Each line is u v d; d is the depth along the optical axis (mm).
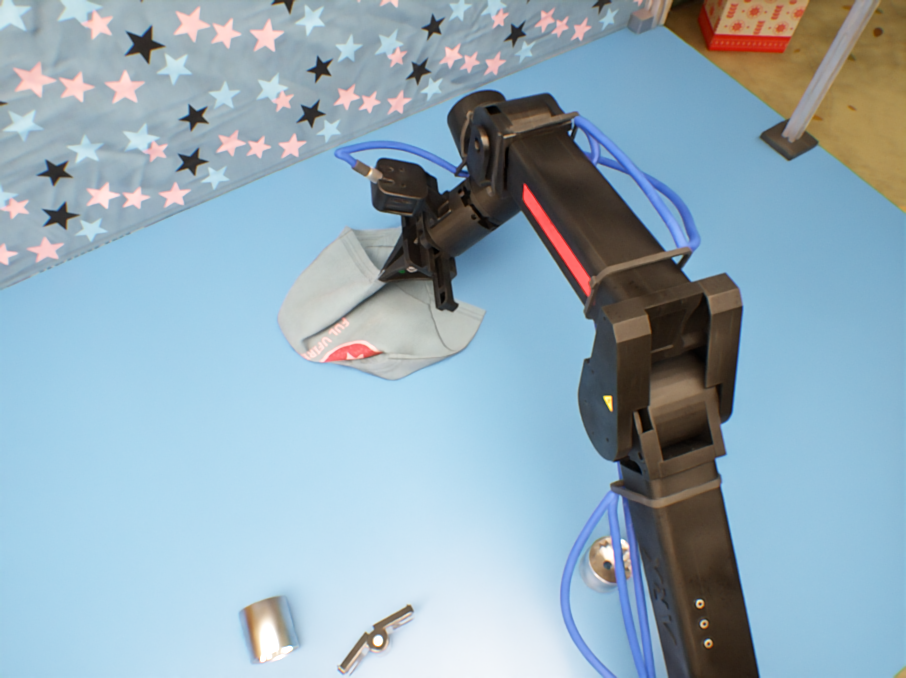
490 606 635
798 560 659
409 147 611
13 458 707
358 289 732
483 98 617
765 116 1004
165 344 783
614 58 1072
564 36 1052
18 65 642
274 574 648
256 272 840
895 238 880
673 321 406
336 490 693
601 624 627
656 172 938
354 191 913
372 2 814
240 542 664
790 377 768
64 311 807
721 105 1015
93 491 689
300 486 695
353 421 734
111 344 783
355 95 910
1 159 702
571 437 727
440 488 696
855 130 2219
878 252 867
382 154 951
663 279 405
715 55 2420
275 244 863
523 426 733
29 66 649
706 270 848
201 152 840
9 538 662
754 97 1027
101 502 683
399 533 671
